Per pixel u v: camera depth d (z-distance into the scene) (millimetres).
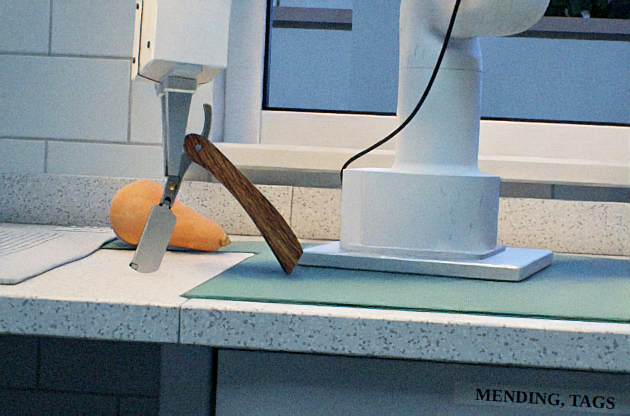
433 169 1324
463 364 1020
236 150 1638
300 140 1730
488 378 1019
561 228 1613
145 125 1672
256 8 1728
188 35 1141
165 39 1136
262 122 1734
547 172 1602
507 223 1619
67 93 1680
